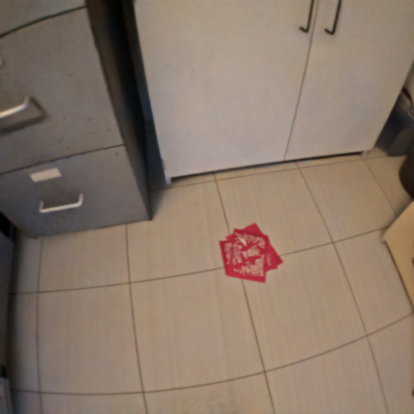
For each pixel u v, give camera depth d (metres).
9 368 0.614
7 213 0.704
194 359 0.668
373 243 0.842
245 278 0.775
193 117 0.753
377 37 0.583
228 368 0.651
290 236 0.874
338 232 0.875
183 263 0.833
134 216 0.847
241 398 0.600
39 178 0.625
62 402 0.575
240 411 0.579
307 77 0.691
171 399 0.602
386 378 0.582
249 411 0.577
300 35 0.578
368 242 0.846
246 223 0.907
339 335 0.680
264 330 0.708
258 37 0.575
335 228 0.884
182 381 0.633
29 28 0.334
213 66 0.628
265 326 0.715
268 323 0.719
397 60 0.650
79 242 0.878
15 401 0.554
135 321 0.731
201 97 0.701
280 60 0.637
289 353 0.665
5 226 0.825
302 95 0.744
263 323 0.720
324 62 0.652
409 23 0.536
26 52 0.367
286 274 0.801
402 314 0.689
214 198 0.967
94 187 0.702
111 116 0.535
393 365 0.601
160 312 0.747
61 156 0.589
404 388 0.552
